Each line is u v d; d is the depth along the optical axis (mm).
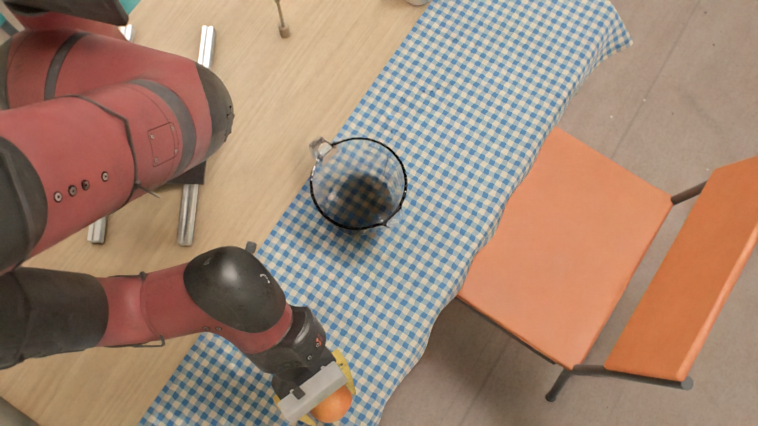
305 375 841
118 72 701
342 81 1151
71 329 652
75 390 1008
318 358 809
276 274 1056
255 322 746
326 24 1182
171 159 604
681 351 950
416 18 1185
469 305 1354
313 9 1191
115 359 1021
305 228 1077
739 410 1704
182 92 654
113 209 537
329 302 1044
